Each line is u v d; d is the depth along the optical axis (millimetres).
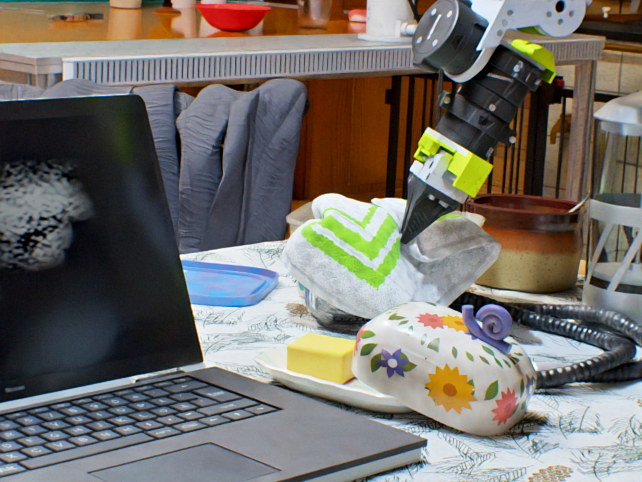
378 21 3263
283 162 2054
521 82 1471
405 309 1255
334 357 1300
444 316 1253
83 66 2620
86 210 1263
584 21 4711
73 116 1275
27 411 1163
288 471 1063
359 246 1459
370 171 5497
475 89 1472
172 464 1066
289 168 2057
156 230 1305
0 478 1024
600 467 1149
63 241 1242
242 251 1798
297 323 1515
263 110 2047
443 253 1517
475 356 1207
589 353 1457
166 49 2843
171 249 1311
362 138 5437
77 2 4047
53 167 1252
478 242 1527
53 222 1239
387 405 1237
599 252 1537
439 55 1436
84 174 1270
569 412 1277
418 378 1213
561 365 1343
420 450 1142
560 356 1444
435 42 1439
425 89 4444
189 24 3468
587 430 1236
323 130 5279
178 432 1132
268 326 1494
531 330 1530
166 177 2079
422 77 4240
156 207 1310
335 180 5364
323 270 1465
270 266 1746
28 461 1058
